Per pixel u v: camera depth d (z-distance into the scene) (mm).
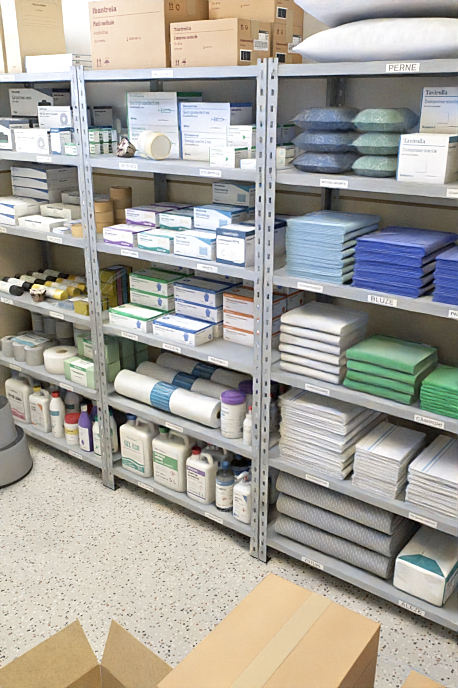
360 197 2618
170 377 3154
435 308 2050
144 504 3256
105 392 3176
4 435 3389
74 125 2775
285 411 2573
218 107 2548
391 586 2522
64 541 2986
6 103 3511
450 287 2027
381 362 2249
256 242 2384
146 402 3080
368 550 2567
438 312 2048
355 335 2424
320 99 2601
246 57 2287
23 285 3521
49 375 3448
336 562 2652
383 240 2147
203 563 2844
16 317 3860
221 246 2525
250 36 2279
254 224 2582
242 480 2869
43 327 3801
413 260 2082
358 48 2008
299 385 2458
